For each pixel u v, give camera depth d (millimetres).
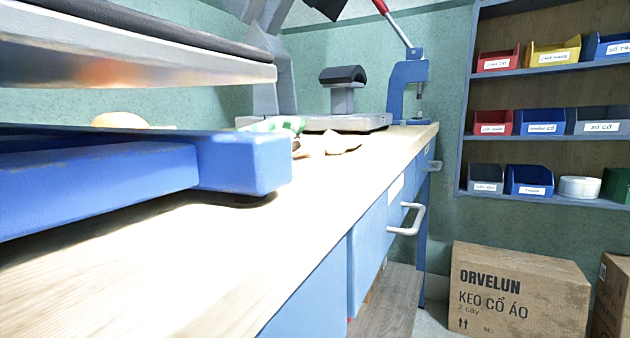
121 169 165
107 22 121
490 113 1110
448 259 1302
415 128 868
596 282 1118
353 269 295
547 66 896
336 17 862
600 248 1090
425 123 988
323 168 340
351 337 921
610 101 991
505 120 1073
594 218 1076
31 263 147
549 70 896
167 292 118
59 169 143
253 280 136
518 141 1099
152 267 136
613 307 999
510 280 1054
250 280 134
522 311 1061
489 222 1204
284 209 206
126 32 125
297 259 173
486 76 955
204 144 206
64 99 677
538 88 1047
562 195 993
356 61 1276
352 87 810
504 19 1045
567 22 990
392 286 1166
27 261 149
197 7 960
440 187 1248
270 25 849
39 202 138
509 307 1075
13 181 131
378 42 1224
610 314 1014
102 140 248
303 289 193
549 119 1050
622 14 948
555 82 1028
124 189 168
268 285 147
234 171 201
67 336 100
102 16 119
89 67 147
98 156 157
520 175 1116
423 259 1255
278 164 211
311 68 1366
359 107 1313
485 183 1023
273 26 861
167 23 141
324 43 1316
